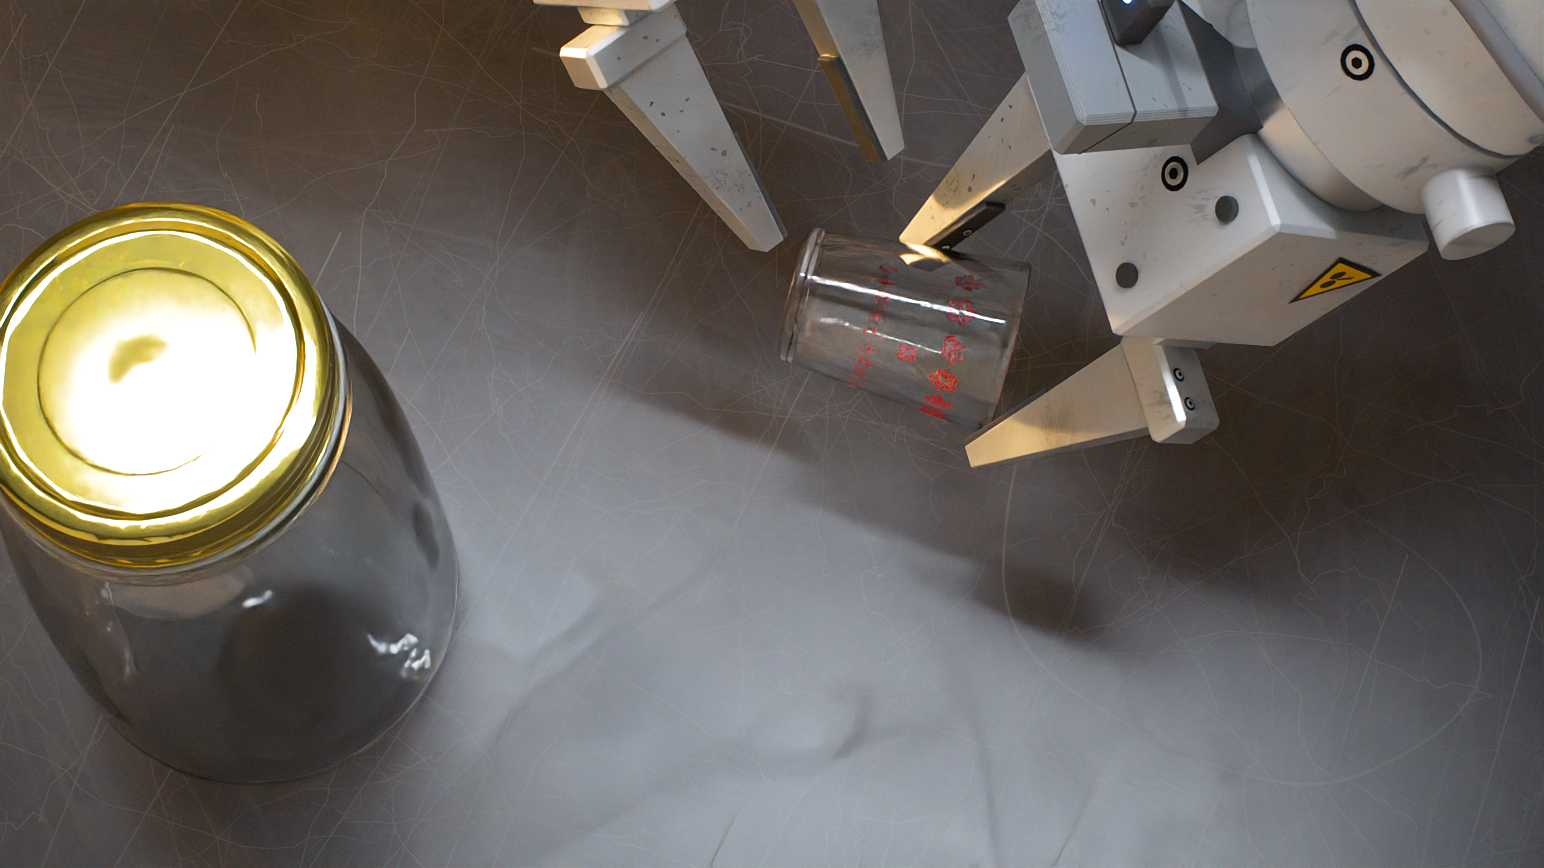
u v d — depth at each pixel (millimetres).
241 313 650
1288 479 798
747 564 792
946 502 798
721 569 792
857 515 797
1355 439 802
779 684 778
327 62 859
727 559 793
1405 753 765
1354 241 641
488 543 797
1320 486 797
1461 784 761
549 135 847
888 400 811
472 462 806
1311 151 626
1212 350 814
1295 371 811
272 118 852
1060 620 783
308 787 770
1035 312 820
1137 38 594
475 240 834
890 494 799
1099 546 792
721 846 761
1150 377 679
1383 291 820
